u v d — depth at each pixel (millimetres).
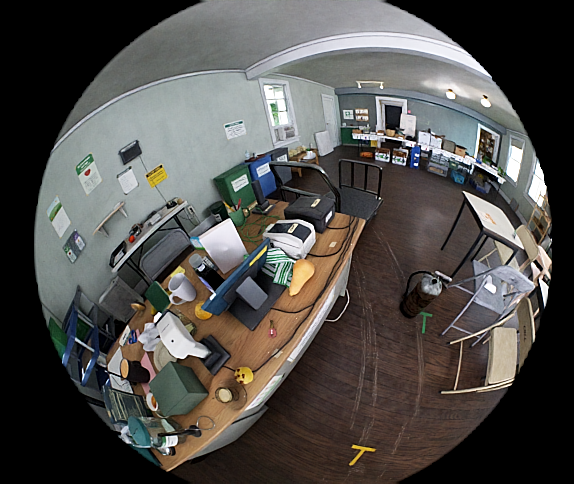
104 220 866
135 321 443
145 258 808
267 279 528
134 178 1143
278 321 425
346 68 1834
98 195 760
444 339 679
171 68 604
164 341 228
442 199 1930
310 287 491
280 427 534
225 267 581
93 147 454
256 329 414
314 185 2773
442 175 2685
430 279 709
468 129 1942
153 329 389
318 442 417
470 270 958
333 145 5144
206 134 1742
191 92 1182
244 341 389
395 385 603
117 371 220
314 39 783
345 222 692
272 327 410
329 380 760
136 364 242
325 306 743
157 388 187
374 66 1461
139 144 1013
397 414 432
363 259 1427
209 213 2314
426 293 694
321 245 615
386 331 911
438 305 893
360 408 559
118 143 753
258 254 411
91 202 690
